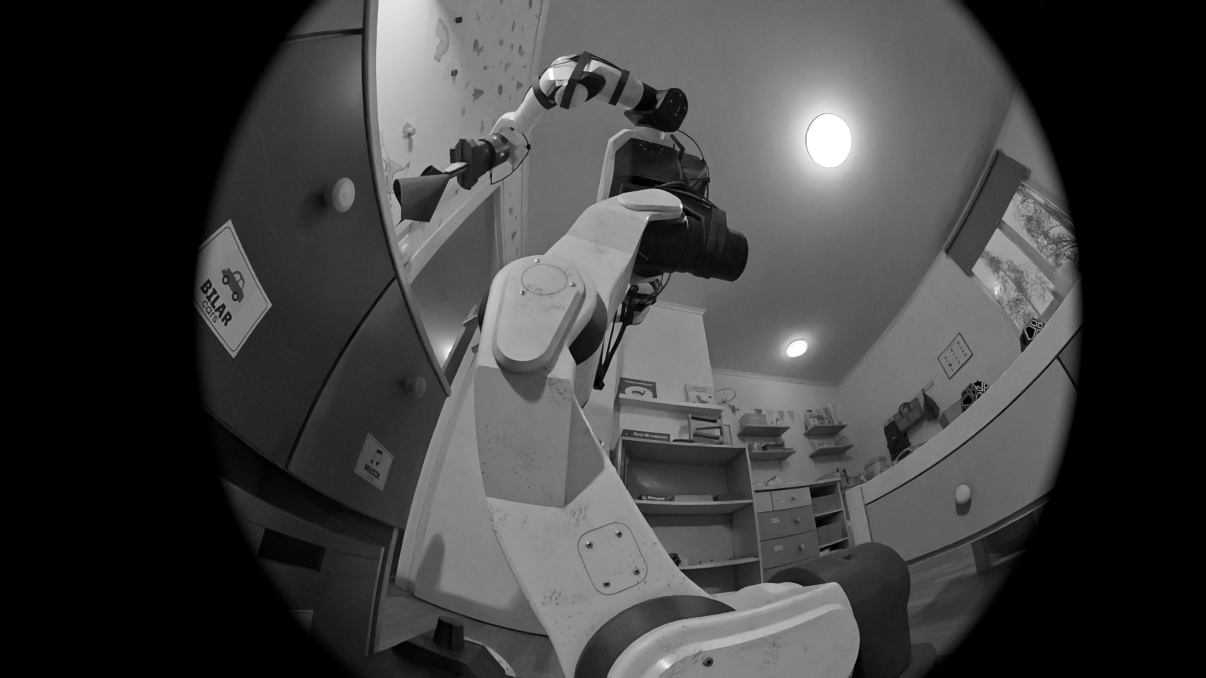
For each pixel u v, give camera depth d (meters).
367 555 0.225
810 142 1.639
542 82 0.530
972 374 1.582
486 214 1.714
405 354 0.370
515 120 0.614
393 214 0.695
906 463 0.382
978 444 0.230
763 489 1.798
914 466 0.359
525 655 0.530
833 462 2.820
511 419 0.204
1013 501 0.126
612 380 1.853
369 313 0.273
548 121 1.687
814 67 1.293
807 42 1.179
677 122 0.700
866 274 2.420
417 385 0.372
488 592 0.865
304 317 0.159
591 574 0.163
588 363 0.303
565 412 0.217
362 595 0.180
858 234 2.138
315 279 0.170
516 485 0.189
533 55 1.327
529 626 0.806
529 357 0.218
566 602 0.143
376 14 0.107
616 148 0.710
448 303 2.818
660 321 2.625
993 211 1.271
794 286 2.585
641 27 1.257
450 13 0.514
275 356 0.120
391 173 0.623
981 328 1.528
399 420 0.354
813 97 1.447
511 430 0.202
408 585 0.754
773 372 3.494
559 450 0.207
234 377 0.071
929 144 1.401
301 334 0.156
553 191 2.050
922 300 2.393
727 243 0.582
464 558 0.939
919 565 0.789
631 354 2.301
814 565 0.207
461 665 0.145
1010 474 0.149
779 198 2.019
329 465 0.184
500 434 0.199
